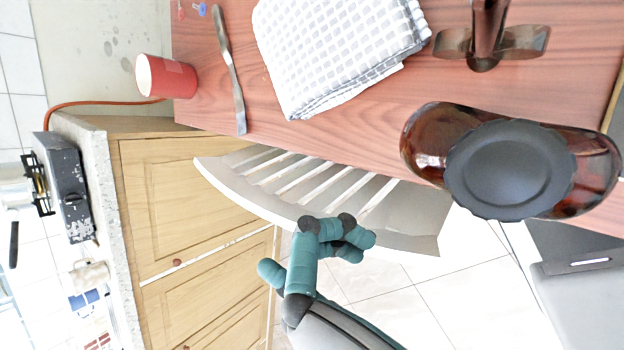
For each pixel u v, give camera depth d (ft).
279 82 0.940
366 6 0.704
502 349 2.940
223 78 1.462
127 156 2.225
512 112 0.699
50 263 3.307
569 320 1.057
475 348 3.140
